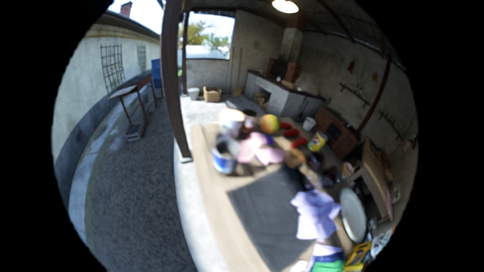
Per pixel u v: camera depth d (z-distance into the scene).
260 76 2.176
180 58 7.345
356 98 1.370
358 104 1.360
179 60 7.456
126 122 1.472
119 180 0.734
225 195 0.294
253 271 0.127
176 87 0.615
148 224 0.563
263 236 0.209
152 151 1.171
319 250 0.141
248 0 0.887
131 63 2.363
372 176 0.397
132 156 1.026
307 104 2.049
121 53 1.436
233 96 2.890
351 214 0.212
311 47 1.989
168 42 0.378
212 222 0.228
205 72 2.265
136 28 1.297
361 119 1.363
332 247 0.132
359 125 1.445
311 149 0.511
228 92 2.919
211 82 2.519
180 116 0.785
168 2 0.158
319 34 1.482
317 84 1.869
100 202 0.402
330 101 2.136
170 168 1.068
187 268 0.368
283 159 0.430
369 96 0.994
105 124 1.279
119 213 0.481
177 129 0.855
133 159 1.001
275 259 0.152
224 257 0.158
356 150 1.500
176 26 0.321
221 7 1.118
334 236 0.168
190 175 1.062
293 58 1.726
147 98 2.147
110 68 1.215
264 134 0.533
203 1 0.815
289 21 1.172
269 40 2.048
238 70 2.525
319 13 0.572
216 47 6.475
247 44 2.032
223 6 1.116
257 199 0.296
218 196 0.288
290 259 0.145
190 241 0.579
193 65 2.022
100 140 0.974
